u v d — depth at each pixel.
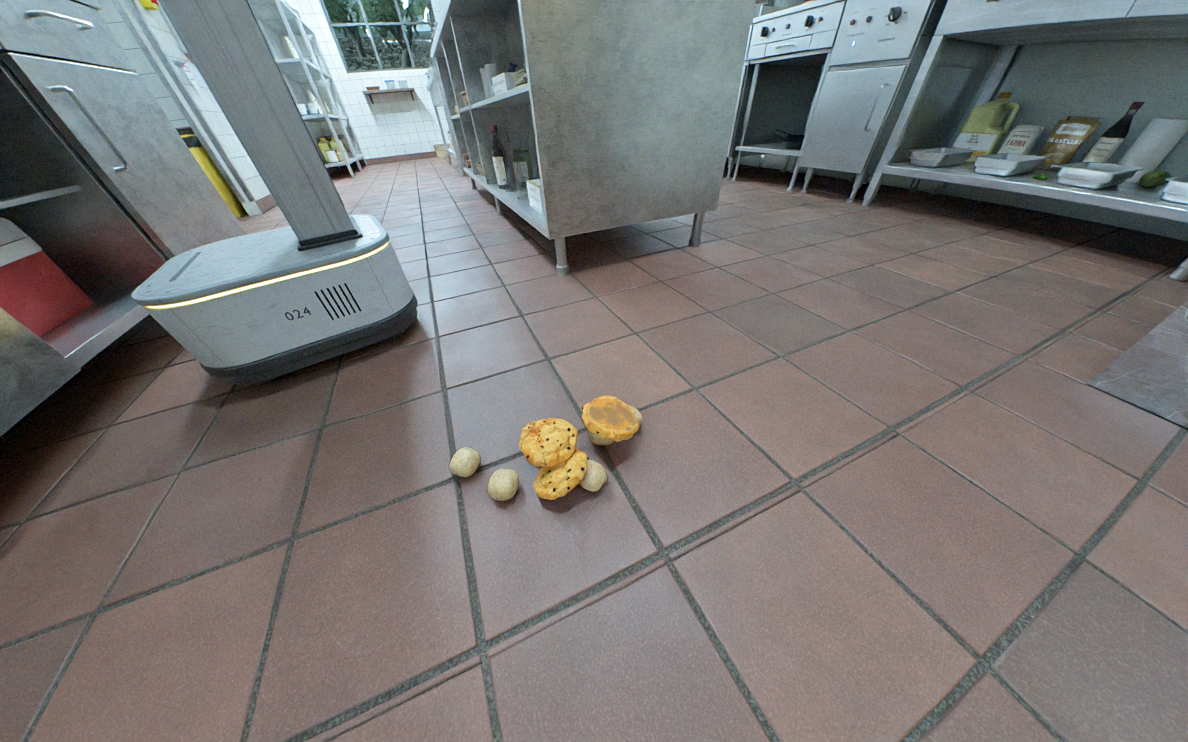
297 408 0.691
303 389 0.741
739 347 0.772
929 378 0.656
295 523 0.489
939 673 0.319
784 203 1.833
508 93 0.981
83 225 0.805
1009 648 0.329
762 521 0.452
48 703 0.331
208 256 0.738
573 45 0.773
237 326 0.630
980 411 0.581
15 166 0.698
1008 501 0.450
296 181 0.652
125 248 0.866
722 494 0.487
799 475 0.504
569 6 0.726
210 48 0.503
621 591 0.396
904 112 1.439
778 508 0.465
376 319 0.778
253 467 0.573
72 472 0.585
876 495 0.471
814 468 0.513
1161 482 0.453
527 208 1.290
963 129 1.599
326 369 0.797
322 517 0.492
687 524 0.455
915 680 0.317
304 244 0.711
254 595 0.411
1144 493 0.443
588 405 0.538
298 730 0.313
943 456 0.514
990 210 1.602
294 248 0.730
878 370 0.683
